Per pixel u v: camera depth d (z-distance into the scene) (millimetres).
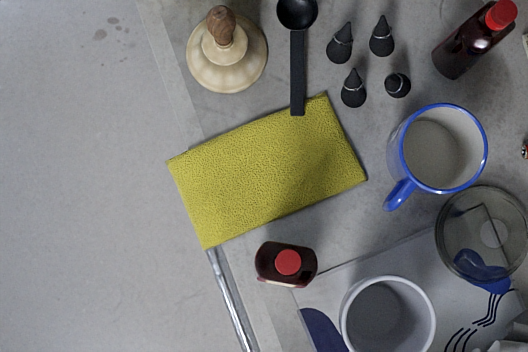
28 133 1723
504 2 654
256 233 821
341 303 747
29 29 1732
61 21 1733
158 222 1718
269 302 818
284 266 642
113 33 1733
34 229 1715
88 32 1733
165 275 1714
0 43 1730
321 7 831
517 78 830
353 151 822
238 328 1013
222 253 1020
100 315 1709
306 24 824
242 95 826
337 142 819
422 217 823
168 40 828
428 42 831
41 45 1731
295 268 642
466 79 830
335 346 815
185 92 826
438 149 819
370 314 809
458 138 805
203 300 1713
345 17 831
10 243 1713
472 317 817
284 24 823
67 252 1713
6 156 1720
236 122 825
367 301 810
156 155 1724
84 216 1717
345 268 818
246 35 776
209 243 819
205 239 820
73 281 1711
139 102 1728
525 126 828
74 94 1727
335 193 821
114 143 1724
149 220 1718
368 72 829
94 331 1707
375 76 829
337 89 828
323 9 831
